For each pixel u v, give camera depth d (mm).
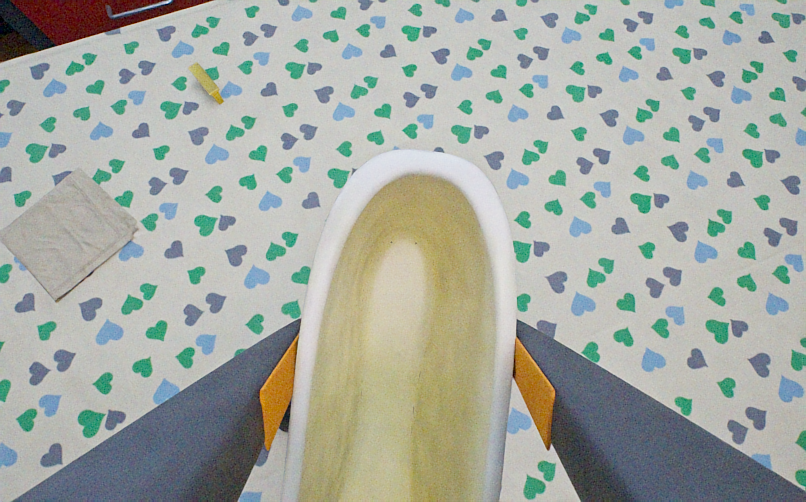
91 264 496
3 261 499
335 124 558
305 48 590
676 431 87
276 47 589
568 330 491
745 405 472
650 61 596
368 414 223
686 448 81
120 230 508
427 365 214
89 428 452
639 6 622
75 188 521
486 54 593
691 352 487
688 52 602
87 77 570
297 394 137
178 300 491
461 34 602
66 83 567
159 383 466
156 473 78
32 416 454
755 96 584
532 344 135
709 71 593
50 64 574
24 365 468
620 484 77
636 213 533
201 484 79
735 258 519
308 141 551
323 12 607
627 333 492
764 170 553
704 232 528
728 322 497
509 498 442
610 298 502
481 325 155
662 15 619
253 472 444
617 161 552
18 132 545
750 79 591
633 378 478
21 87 564
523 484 446
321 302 139
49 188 525
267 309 490
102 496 72
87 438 449
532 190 538
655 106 576
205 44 588
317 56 587
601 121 568
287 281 500
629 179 545
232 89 569
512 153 552
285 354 133
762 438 463
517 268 510
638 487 74
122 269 500
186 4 994
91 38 587
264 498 437
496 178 542
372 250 213
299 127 556
